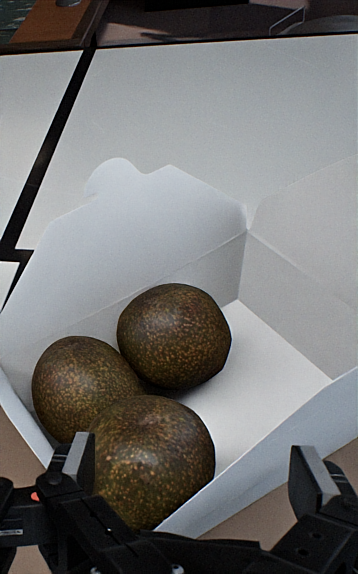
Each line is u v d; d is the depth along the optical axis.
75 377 0.347
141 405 0.291
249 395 0.406
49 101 0.739
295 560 0.129
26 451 0.412
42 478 0.182
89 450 0.206
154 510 0.270
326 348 0.394
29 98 0.755
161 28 2.769
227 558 0.140
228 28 2.639
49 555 0.174
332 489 0.169
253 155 0.586
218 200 0.395
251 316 0.449
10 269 0.542
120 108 0.695
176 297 0.359
